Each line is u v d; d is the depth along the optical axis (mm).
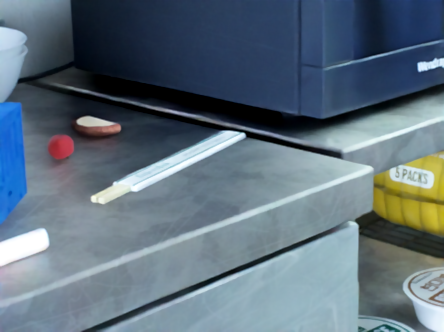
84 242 755
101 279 714
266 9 1043
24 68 1335
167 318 783
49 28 1351
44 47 1351
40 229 738
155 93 1209
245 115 1103
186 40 1135
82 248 744
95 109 1140
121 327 750
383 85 1083
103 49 1239
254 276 846
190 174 907
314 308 913
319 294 914
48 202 842
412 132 1047
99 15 1231
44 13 1341
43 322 684
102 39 1237
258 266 849
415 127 1051
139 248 742
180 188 870
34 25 1334
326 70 1012
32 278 693
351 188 901
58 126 1072
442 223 1758
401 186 1792
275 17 1037
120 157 961
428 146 1073
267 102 1070
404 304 1457
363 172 910
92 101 1176
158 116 1105
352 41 1032
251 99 1085
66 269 707
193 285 811
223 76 1107
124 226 785
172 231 773
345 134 1023
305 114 1037
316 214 872
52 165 940
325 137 1014
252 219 815
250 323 854
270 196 847
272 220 833
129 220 798
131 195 855
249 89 1084
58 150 937
